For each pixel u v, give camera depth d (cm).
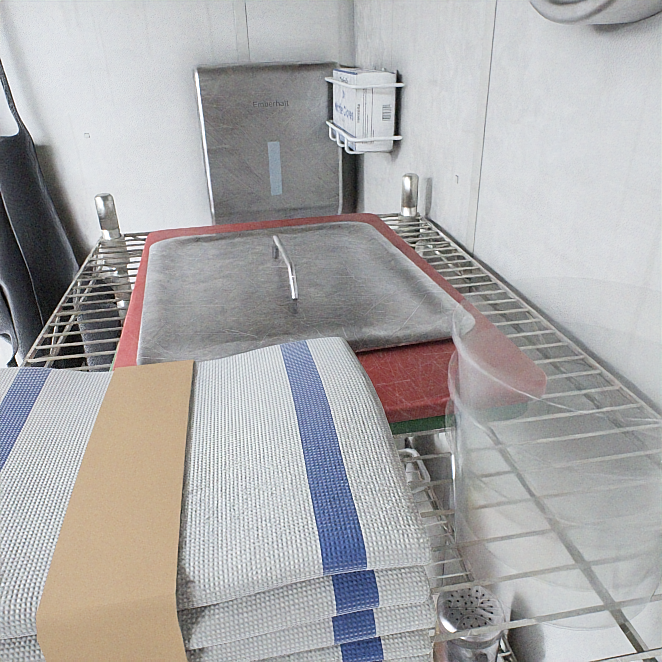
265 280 54.2
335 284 52.8
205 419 24.6
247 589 17.8
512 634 70.7
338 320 46.0
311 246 62.8
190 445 23.1
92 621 16.7
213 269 57.3
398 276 54.2
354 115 93.3
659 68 37.6
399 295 50.1
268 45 118.9
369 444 22.0
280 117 113.2
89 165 123.4
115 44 114.2
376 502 19.3
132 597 17.0
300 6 116.7
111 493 20.7
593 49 44.0
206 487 20.9
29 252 122.2
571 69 47.0
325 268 56.6
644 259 40.8
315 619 18.5
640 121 39.8
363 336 42.9
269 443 22.4
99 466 22.0
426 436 98.5
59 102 117.1
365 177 123.9
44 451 22.9
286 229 68.2
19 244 120.5
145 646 17.4
